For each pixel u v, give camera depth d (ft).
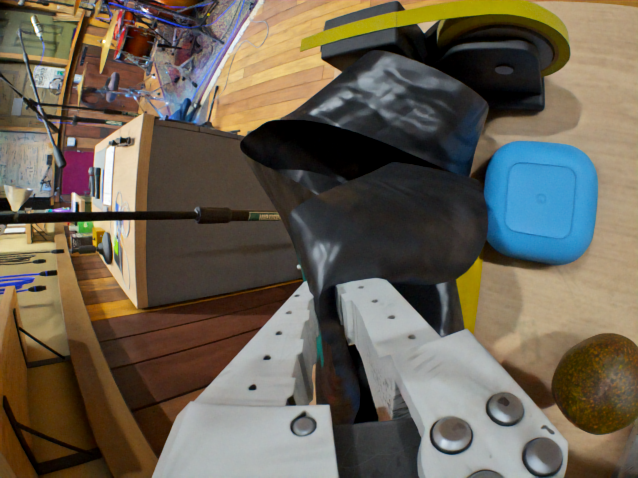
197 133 2.868
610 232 0.550
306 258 0.321
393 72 0.558
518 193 0.602
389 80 0.564
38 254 3.789
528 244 0.598
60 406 1.199
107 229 3.570
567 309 0.633
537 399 0.672
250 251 3.725
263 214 2.132
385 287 0.304
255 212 2.080
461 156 0.619
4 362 0.851
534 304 0.697
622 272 0.528
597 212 0.573
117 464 0.874
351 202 0.346
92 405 1.163
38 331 1.835
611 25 0.448
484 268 0.794
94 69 9.356
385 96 0.573
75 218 1.180
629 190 0.506
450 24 0.492
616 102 0.497
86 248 3.194
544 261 0.604
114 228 3.195
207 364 2.068
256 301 3.496
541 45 0.442
